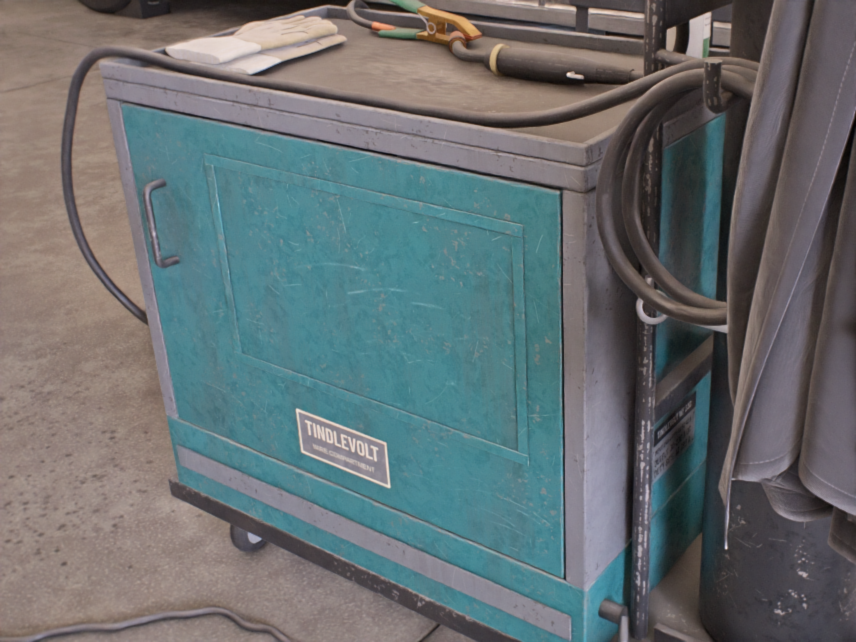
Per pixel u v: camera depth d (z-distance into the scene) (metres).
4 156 4.099
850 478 0.885
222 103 1.437
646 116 1.080
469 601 1.529
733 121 1.198
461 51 1.519
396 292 1.381
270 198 1.453
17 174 3.903
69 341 2.714
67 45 5.829
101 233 3.363
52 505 2.096
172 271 1.644
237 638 1.755
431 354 1.387
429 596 1.578
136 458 2.233
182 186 1.552
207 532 2.006
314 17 1.723
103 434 2.320
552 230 1.202
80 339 2.722
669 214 1.345
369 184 1.337
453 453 1.433
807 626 1.384
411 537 1.551
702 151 1.383
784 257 0.837
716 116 1.395
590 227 1.184
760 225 0.875
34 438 2.314
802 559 1.340
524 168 1.192
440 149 1.251
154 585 1.878
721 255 1.282
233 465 1.746
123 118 1.574
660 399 1.358
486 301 1.298
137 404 2.428
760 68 0.813
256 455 1.698
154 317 1.718
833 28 0.766
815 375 0.877
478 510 1.447
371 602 1.822
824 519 1.314
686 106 1.313
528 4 4.585
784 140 0.842
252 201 1.476
